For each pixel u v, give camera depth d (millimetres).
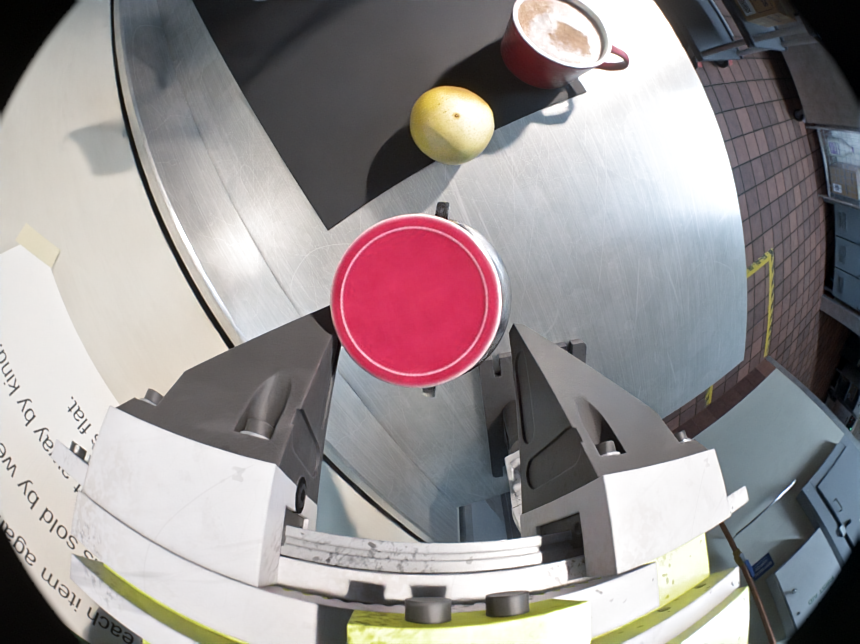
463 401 375
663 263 297
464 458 417
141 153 164
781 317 1235
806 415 796
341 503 295
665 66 196
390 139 257
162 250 206
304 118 246
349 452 302
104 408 110
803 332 1272
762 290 1172
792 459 724
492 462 406
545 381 77
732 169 928
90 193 122
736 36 513
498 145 260
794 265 1067
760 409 1162
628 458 52
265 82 225
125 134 159
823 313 1178
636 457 52
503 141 258
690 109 214
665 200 267
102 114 121
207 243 227
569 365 85
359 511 313
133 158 174
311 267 313
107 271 140
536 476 73
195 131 236
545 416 74
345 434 312
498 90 234
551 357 88
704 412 1516
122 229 160
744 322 321
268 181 275
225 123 244
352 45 214
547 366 83
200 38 185
